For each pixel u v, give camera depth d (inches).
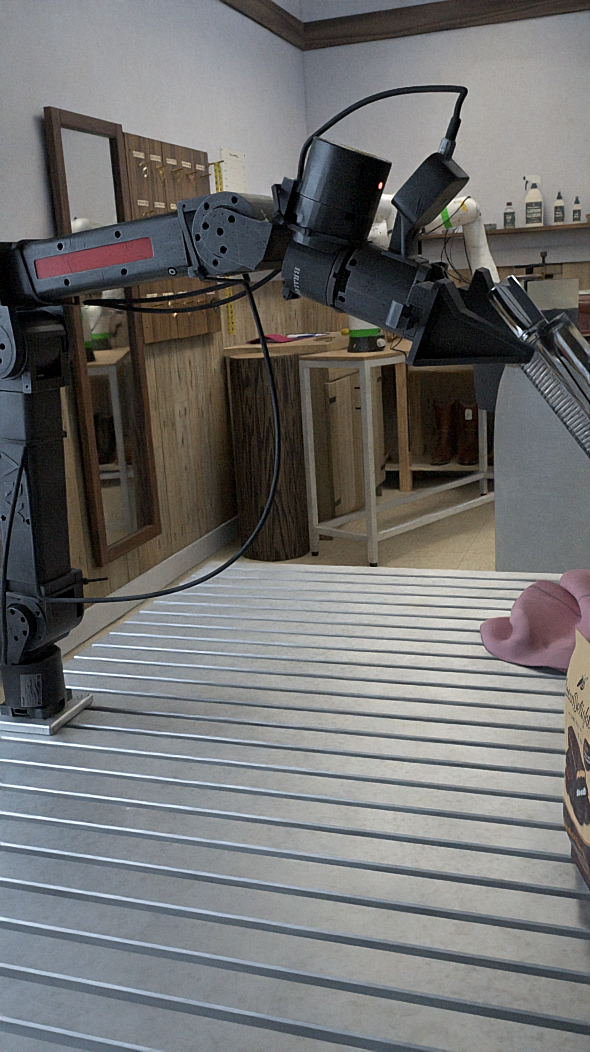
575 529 105.93
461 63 206.89
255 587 55.41
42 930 26.68
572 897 26.79
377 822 30.66
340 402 180.48
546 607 46.40
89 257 32.62
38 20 123.04
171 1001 23.65
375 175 28.38
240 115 184.58
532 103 204.43
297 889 27.65
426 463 218.35
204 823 31.23
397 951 25.13
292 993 23.52
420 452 227.26
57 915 27.06
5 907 27.56
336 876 28.02
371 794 32.35
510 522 111.22
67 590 38.14
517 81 204.30
